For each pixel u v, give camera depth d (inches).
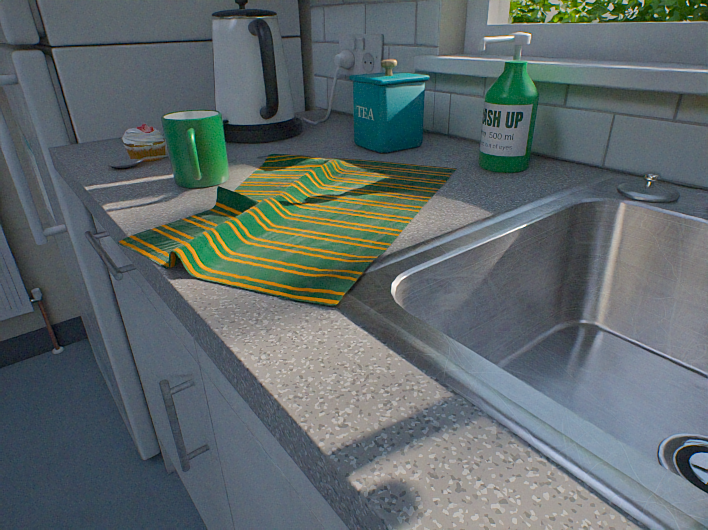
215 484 30.65
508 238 20.07
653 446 18.25
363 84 31.28
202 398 25.86
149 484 51.22
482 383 11.57
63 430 58.32
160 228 20.93
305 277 16.65
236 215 22.13
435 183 25.82
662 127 24.68
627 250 23.23
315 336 13.63
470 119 34.07
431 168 28.40
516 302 22.02
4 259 63.42
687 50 25.32
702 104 23.04
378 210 22.36
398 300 16.55
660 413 19.74
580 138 28.20
